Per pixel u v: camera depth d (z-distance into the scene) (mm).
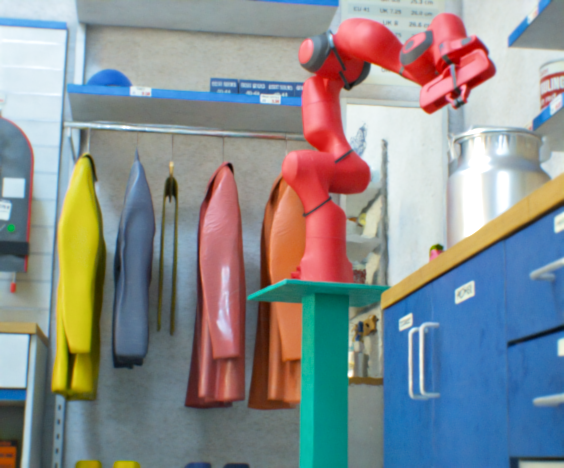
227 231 3645
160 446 4087
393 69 3061
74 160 4208
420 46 2845
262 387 3993
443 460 2244
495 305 1958
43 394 3990
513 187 2399
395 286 2707
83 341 3547
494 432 1934
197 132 3966
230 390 3582
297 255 3654
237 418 4143
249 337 4206
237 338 3555
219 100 3985
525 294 1808
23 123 4214
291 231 3674
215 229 3639
